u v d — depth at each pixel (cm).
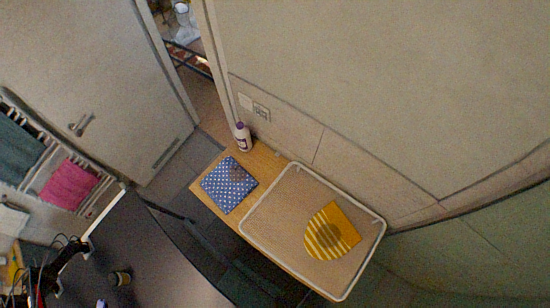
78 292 54.5
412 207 61.7
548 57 11.7
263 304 129.2
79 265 61.5
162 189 174.0
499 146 27.2
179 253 71.6
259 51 56.5
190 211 165.2
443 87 29.9
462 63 24.2
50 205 92.4
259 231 83.8
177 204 167.7
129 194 82.8
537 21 10.5
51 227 101.3
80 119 84.9
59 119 74.4
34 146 69.2
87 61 77.2
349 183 79.4
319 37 40.7
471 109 28.1
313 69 49.4
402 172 54.8
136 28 95.3
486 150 30.2
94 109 95.4
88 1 58.9
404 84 35.7
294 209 80.2
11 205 61.6
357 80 43.2
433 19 22.8
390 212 74.3
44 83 58.1
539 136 18.8
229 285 135.6
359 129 54.8
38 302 22.9
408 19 25.8
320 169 87.0
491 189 33.3
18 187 64.0
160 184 176.3
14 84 42.0
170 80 149.9
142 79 120.8
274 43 50.4
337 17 34.2
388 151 53.0
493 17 15.5
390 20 28.0
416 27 25.8
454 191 44.2
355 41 36.0
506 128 24.1
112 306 55.3
